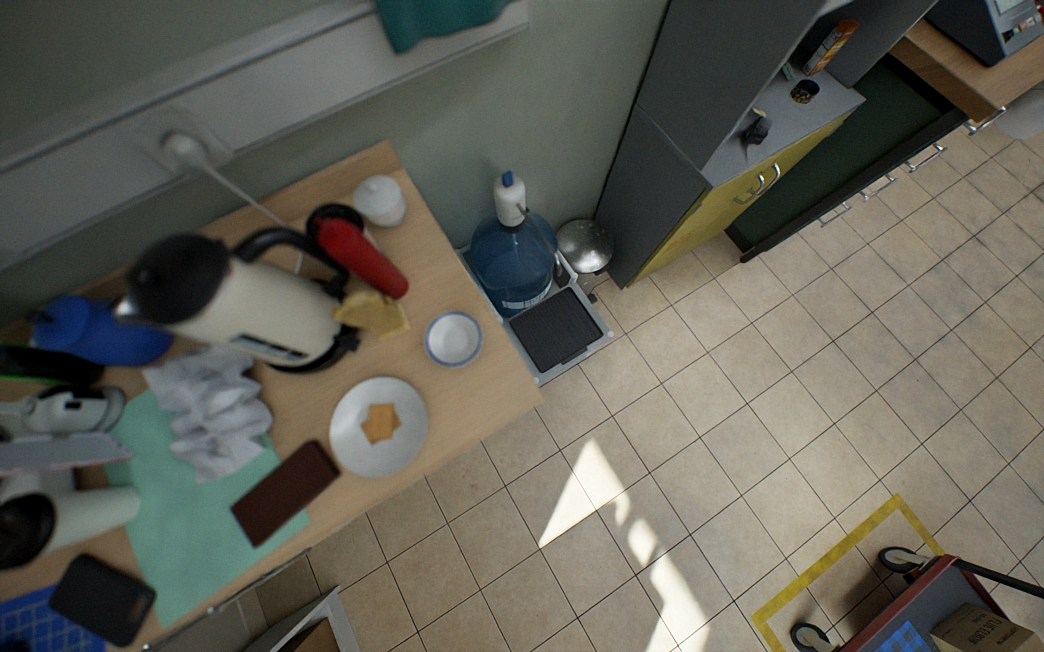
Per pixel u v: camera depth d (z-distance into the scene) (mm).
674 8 620
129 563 436
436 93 550
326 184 557
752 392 1362
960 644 892
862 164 963
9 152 324
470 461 1304
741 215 1432
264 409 466
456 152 686
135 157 379
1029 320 1428
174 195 468
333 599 1151
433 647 1132
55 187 361
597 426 1335
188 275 311
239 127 411
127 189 401
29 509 348
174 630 922
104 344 444
